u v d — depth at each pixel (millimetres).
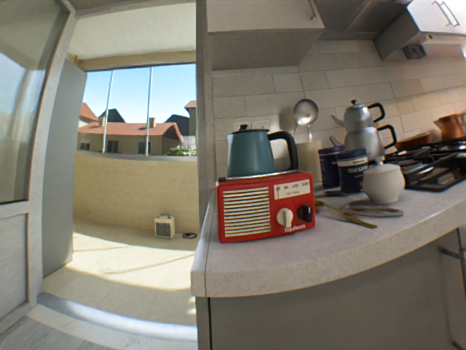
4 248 489
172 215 2038
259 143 479
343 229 207
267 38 702
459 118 486
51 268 797
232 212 260
